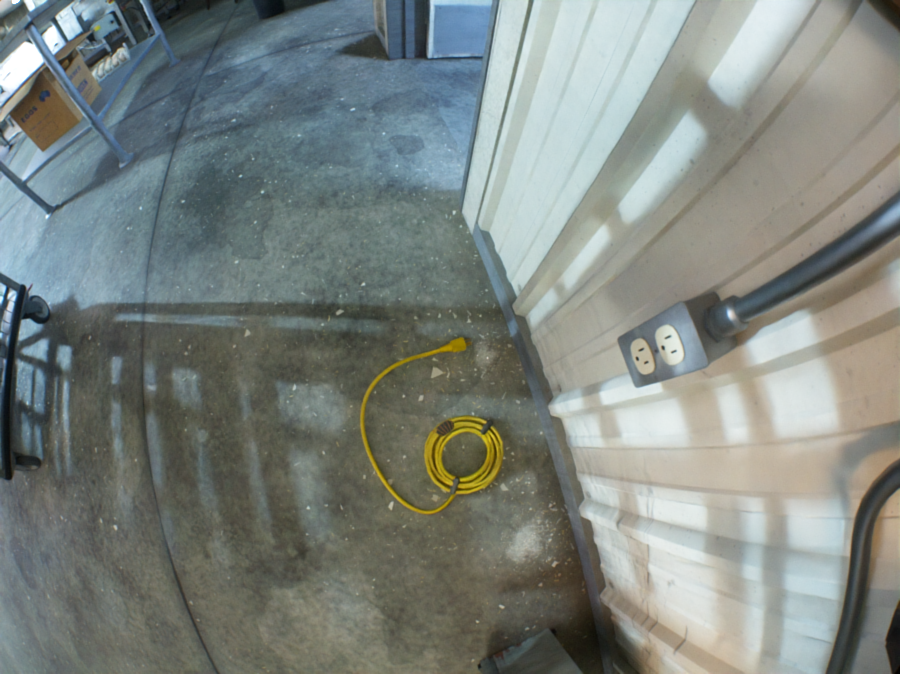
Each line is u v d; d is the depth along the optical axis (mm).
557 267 484
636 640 369
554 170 425
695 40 131
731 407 222
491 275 766
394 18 933
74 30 945
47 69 423
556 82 334
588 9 221
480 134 575
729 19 97
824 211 101
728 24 101
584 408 485
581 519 554
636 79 222
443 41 1044
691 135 195
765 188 146
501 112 466
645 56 197
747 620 153
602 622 477
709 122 171
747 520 192
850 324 90
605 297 400
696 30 125
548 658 402
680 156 216
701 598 238
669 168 234
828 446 114
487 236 753
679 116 196
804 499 128
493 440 648
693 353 200
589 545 535
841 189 82
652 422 347
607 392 412
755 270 177
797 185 117
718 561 208
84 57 1812
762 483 180
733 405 219
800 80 77
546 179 454
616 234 344
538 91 383
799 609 93
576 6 235
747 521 192
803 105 86
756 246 168
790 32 62
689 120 190
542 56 334
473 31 1012
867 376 83
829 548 88
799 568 108
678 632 266
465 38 1042
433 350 707
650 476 359
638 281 329
